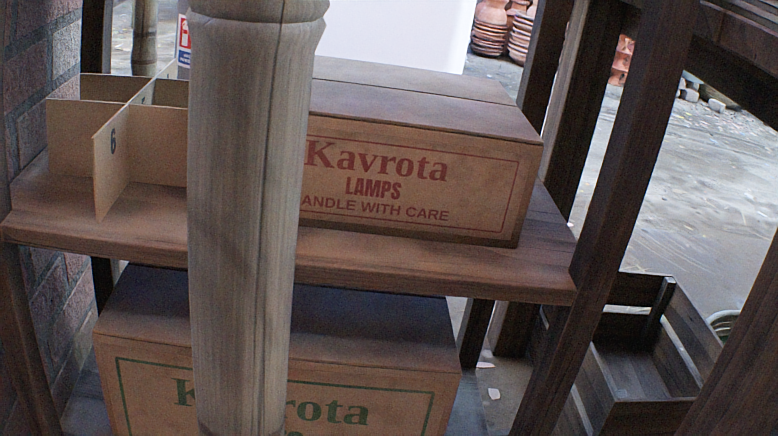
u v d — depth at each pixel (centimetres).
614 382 122.2
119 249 51.5
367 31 250.6
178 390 64.0
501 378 120.4
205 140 25.8
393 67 71.5
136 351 61.1
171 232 54.0
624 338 133.6
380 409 66.8
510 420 110.1
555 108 104.9
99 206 52.5
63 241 50.7
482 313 95.1
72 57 81.4
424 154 56.0
